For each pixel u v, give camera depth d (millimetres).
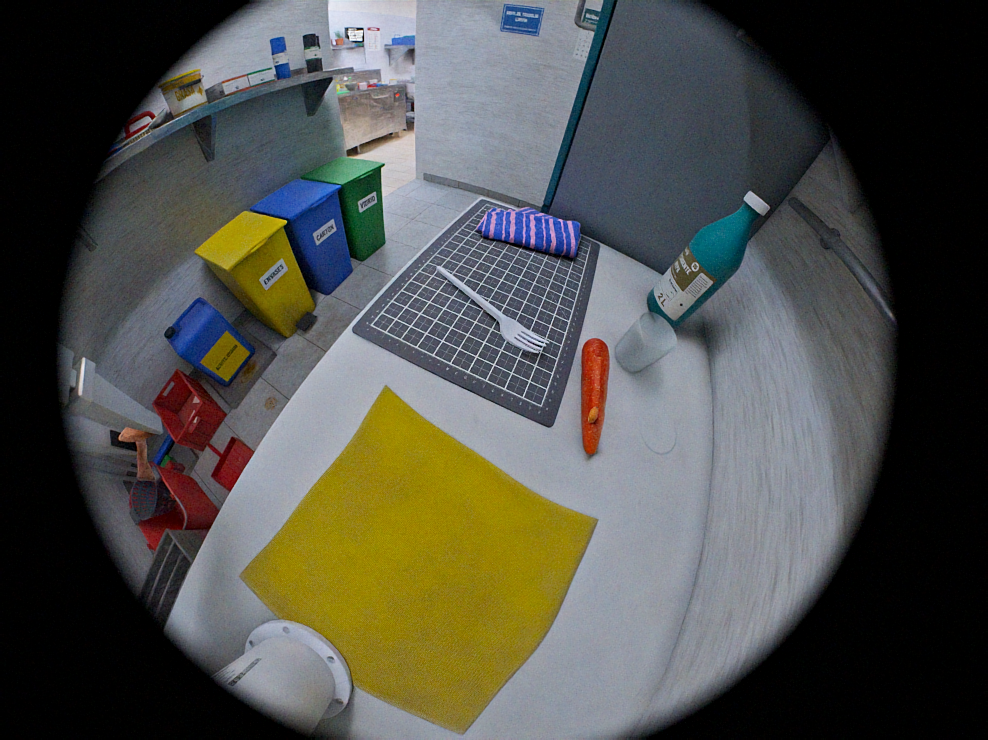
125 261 502
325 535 209
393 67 2742
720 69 166
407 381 311
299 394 283
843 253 106
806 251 204
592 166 413
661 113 275
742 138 227
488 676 150
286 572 179
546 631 180
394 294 375
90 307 396
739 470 240
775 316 258
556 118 1490
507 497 255
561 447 290
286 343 1289
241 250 802
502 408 308
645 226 456
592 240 527
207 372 910
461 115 1726
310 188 1078
